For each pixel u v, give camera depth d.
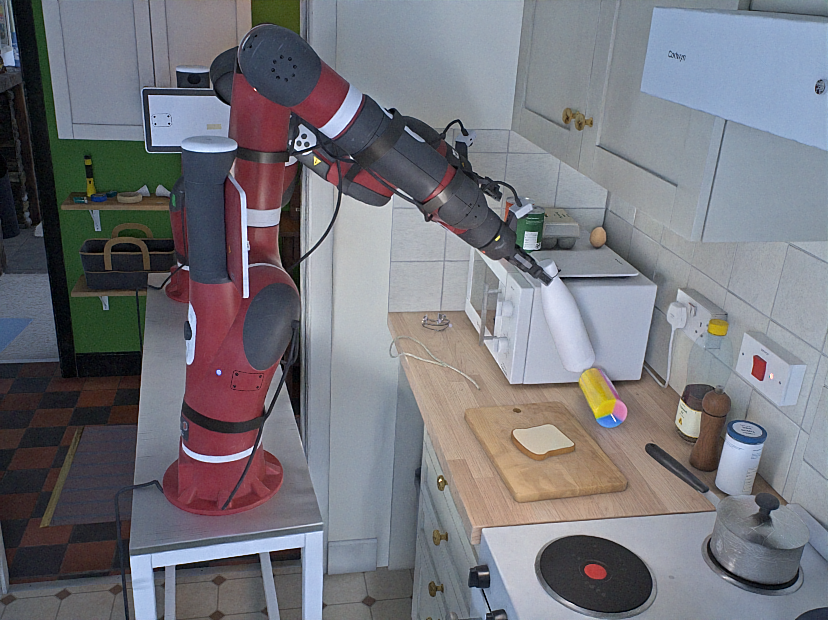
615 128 1.536
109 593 2.461
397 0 1.959
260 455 1.410
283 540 1.338
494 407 1.761
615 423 1.742
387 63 2.012
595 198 2.255
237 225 1.151
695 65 1.002
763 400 1.589
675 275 1.908
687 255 1.854
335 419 2.384
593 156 1.618
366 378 2.350
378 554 2.611
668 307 1.944
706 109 0.979
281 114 1.398
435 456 1.879
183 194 2.031
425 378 1.913
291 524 1.337
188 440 1.353
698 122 1.236
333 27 1.947
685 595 1.275
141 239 3.501
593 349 1.881
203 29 3.058
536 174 2.194
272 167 1.411
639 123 1.440
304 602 1.404
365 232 2.174
